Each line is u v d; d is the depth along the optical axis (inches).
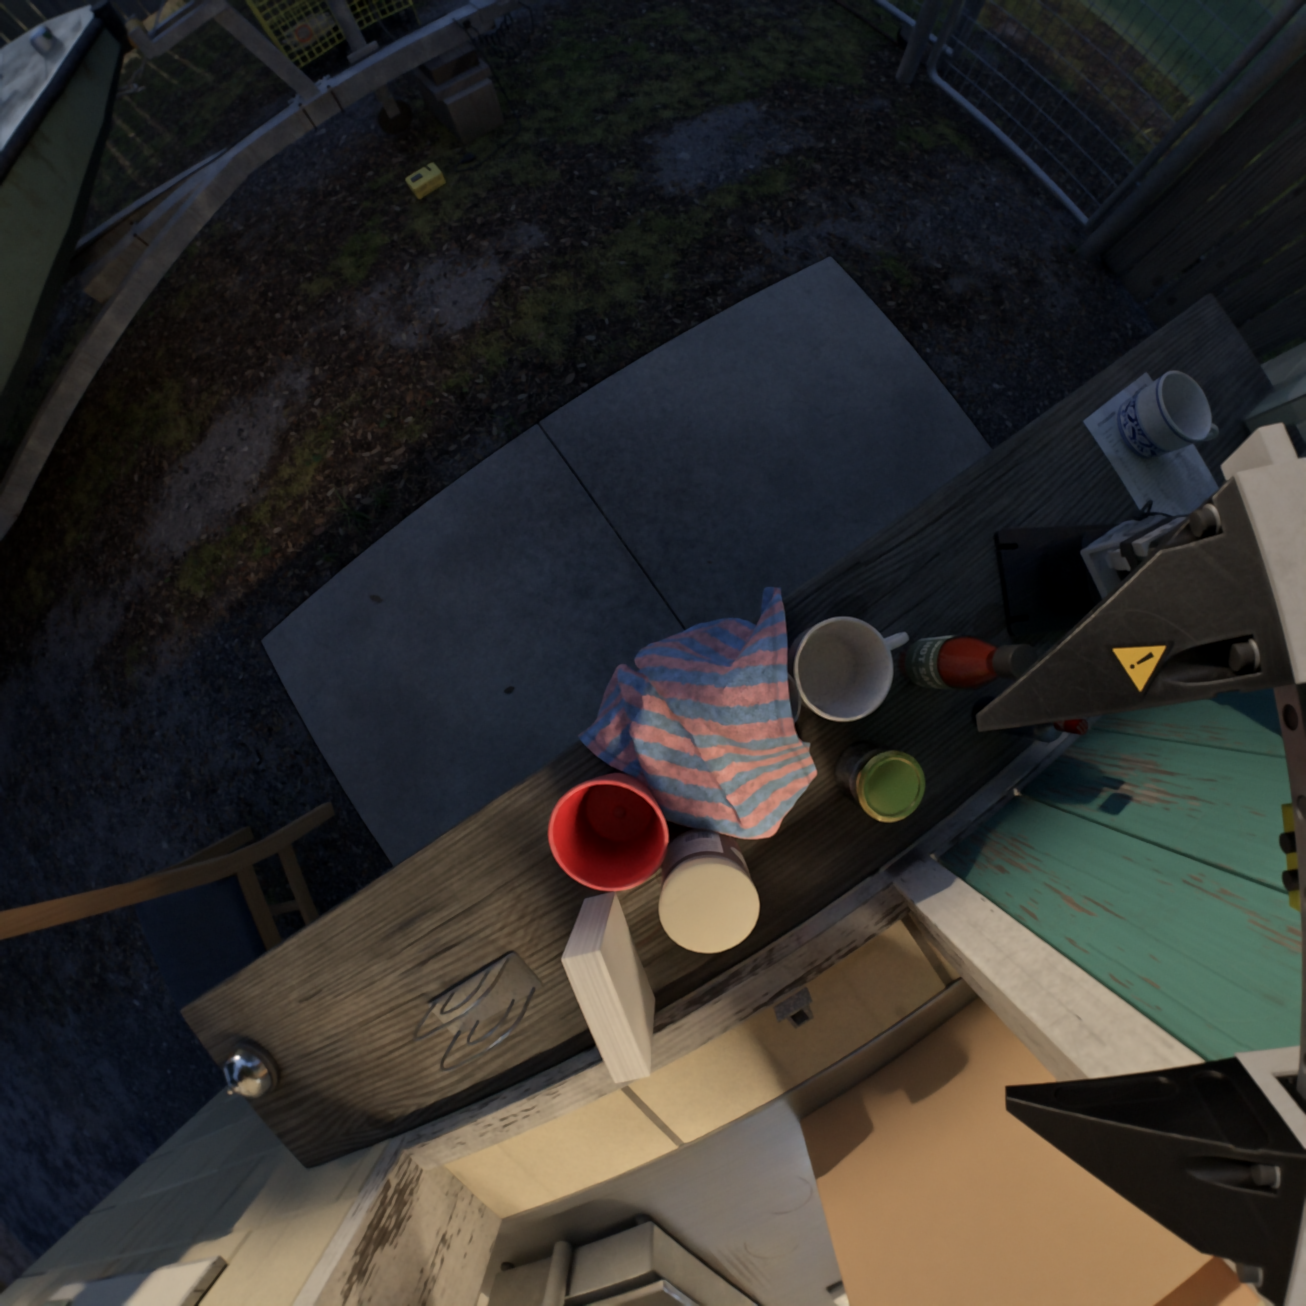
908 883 18.79
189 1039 55.47
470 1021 20.48
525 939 20.79
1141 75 61.84
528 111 60.62
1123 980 9.50
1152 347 21.77
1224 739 13.05
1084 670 3.69
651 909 20.83
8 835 56.62
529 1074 20.52
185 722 57.31
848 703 19.86
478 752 57.11
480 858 20.93
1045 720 3.93
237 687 57.46
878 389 58.55
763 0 61.78
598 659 57.45
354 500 58.26
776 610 18.26
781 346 58.78
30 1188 53.21
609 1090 19.27
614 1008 15.85
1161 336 21.80
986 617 21.24
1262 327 43.43
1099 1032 8.57
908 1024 20.55
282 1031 20.56
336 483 58.36
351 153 60.60
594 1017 15.84
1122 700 3.44
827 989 20.65
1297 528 2.49
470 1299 15.12
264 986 20.66
